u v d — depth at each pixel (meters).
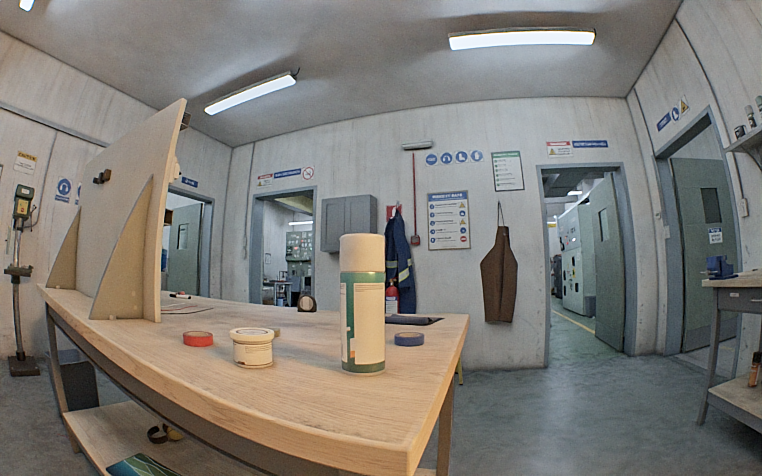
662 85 1.920
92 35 1.412
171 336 0.488
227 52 2.262
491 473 1.107
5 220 1.095
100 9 1.203
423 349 0.544
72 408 0.815
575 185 6.529
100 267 0.742
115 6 1.261
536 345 2.750
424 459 1.311
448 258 3.168
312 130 3.946
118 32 1.541
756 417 0.415
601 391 1.793
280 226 13.191
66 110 1.691
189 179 3.561
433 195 3.311
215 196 4.053
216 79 2.635
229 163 4.342
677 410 1.095
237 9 1.775
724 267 0.888
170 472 0.641
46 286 0.693
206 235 3.933
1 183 1.032
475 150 3.250
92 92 1.973
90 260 0.789
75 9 1.041
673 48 1.551
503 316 2.763
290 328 0.744
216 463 0.800
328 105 3.430
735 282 0.769
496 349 2.869
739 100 0.947
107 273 0.515
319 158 3.834
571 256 6.351
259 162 4.155
